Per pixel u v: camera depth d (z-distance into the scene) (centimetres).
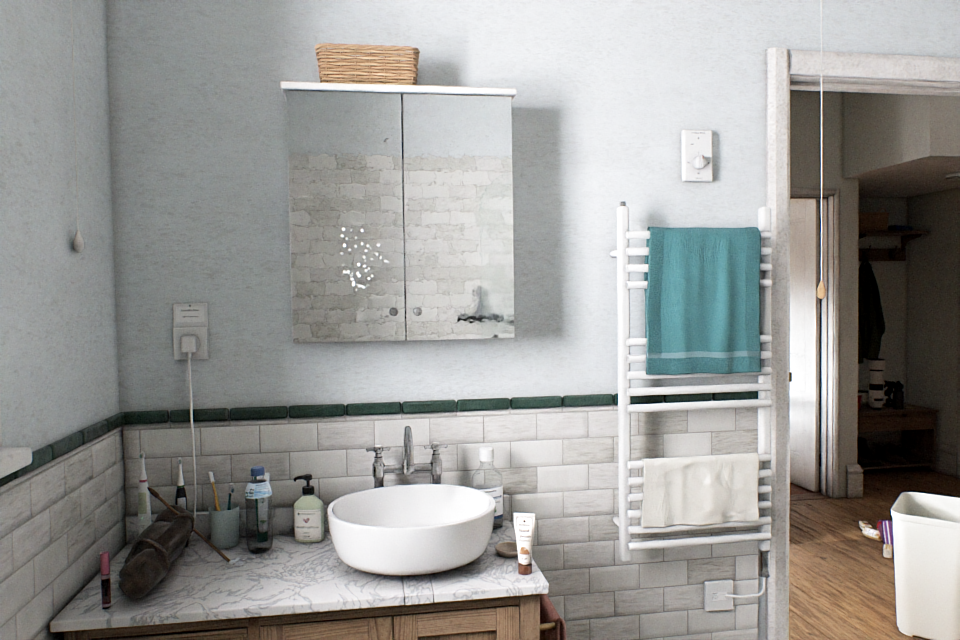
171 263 181.4
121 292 179.8
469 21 191.0
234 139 182.8
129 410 181.1
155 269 180.9
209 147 181.9
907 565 276.3
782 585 209.1
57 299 146.1
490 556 167.5
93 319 165.1
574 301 198.3
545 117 195.2
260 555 170.3
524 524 156.5
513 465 196.4
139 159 179.4
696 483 193.1
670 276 189.5
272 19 183.1
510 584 151.0
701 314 191.0
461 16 190.7
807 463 487.5
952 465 518.0
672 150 201.2
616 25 197.4
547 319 197.3
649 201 200.7
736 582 208.2
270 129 184.1
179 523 155.9
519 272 195.6
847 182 462.8
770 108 203.8
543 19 194.1
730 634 208.3
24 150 133.1
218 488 184.3
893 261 560.0
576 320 198.6
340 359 188.9
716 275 191.7
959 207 507.4
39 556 133.9
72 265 153.9
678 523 192.8
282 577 156.6
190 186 181.5
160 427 181.6
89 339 162.5
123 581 142.0
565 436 198.4
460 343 193.8
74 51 156.9
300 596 146.3
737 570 208.1
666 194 201.4
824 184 460.3
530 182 195.2
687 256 189.6
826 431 472.2
